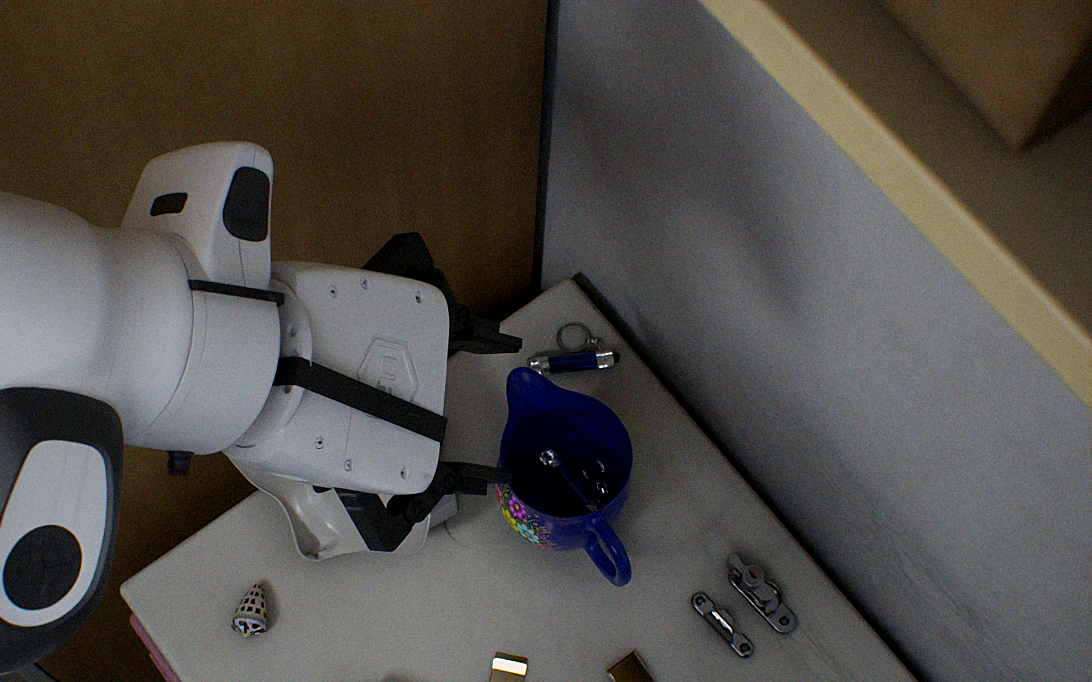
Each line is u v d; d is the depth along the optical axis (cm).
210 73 85.2
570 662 119.7
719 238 105.4
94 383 59.3
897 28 33.1
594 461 123.1
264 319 64.7
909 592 114.2
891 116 32.4
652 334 127.3
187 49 82.2
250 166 65.6
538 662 119.7
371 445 71.5
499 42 102.7
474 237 125.2
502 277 135.9
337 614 121.2
